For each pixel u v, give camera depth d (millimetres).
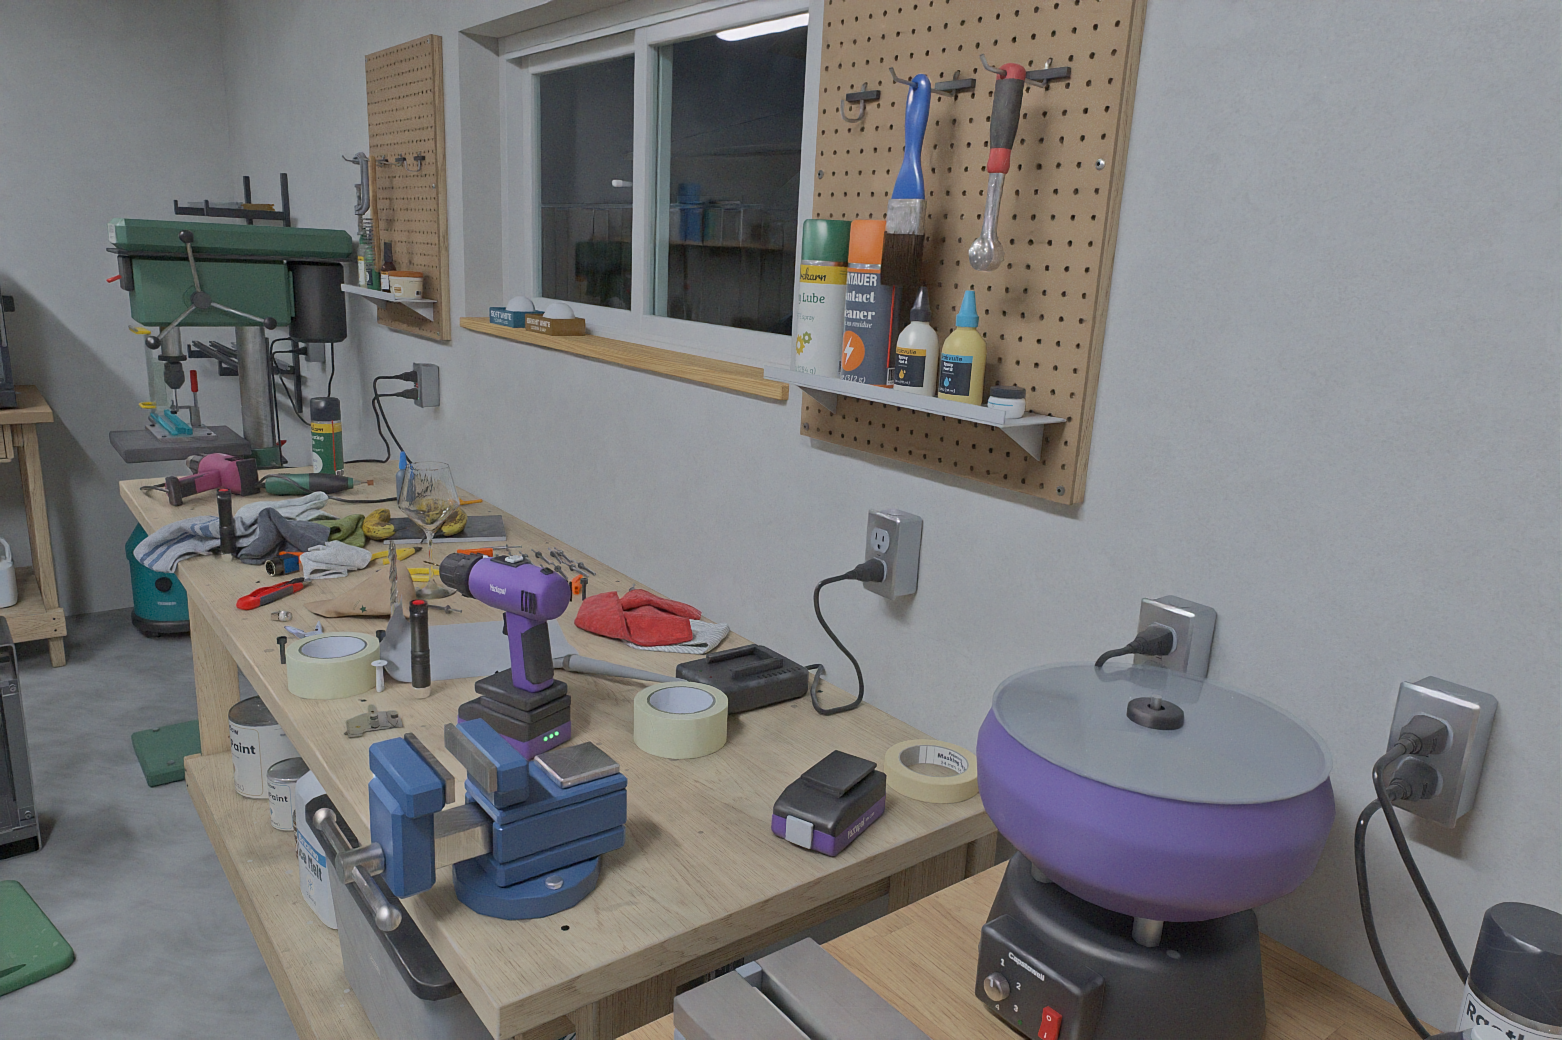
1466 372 848
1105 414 1115
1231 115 974
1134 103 1049
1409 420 885
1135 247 1066
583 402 2036
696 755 1265
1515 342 820
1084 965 827
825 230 1282
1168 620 1031
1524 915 721
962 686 1325
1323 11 902
